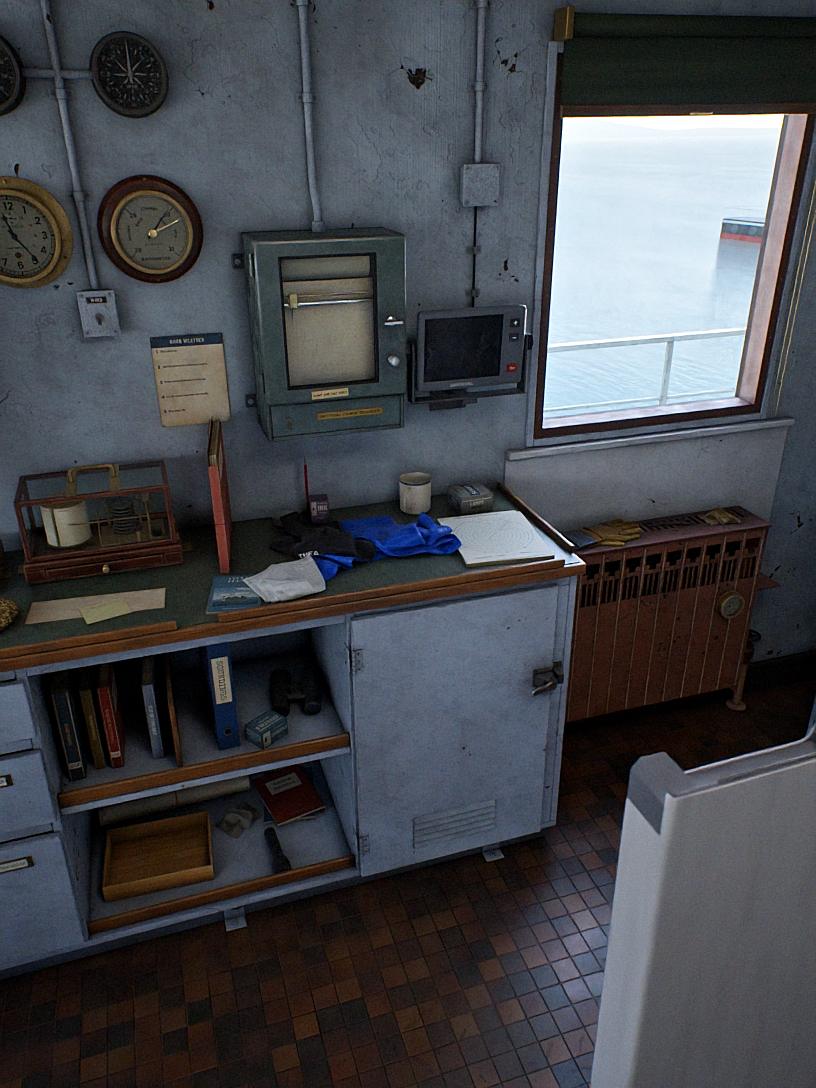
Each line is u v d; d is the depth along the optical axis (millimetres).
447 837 2186
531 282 2156
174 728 1895
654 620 2564
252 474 2138
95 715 1888
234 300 1952
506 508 2237
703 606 2602
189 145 1797
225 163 1831
